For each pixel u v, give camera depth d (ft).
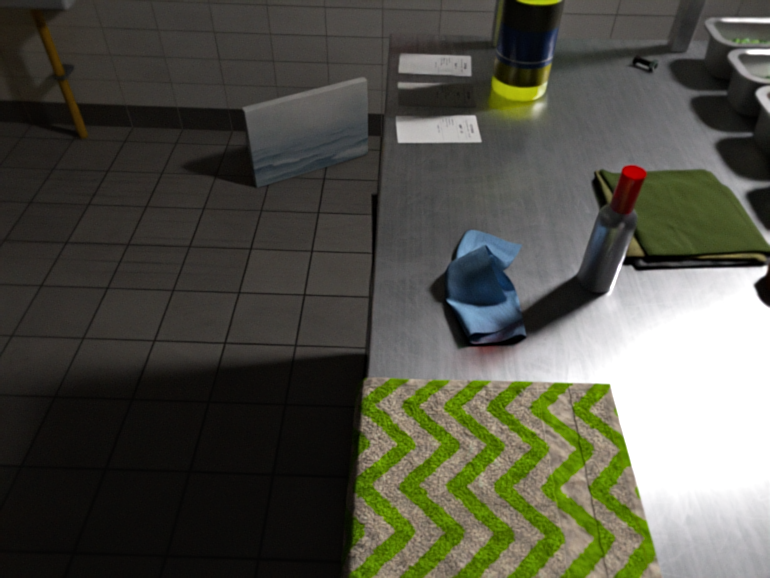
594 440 1.881
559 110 3.219
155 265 6.664
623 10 7.202
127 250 6.817
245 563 4.555
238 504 4.859
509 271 2.398
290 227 7.126
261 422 5.363
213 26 7.479
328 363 5.806
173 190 7.557
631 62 3.589
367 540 1.661
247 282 6.512
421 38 3.765
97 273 6.567
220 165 7.927
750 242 2.467
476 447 1.860
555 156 2.934
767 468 1.847
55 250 6.797
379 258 2.437
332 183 7.708
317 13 7.329
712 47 3.441
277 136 7.290
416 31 7.438
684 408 1.984
